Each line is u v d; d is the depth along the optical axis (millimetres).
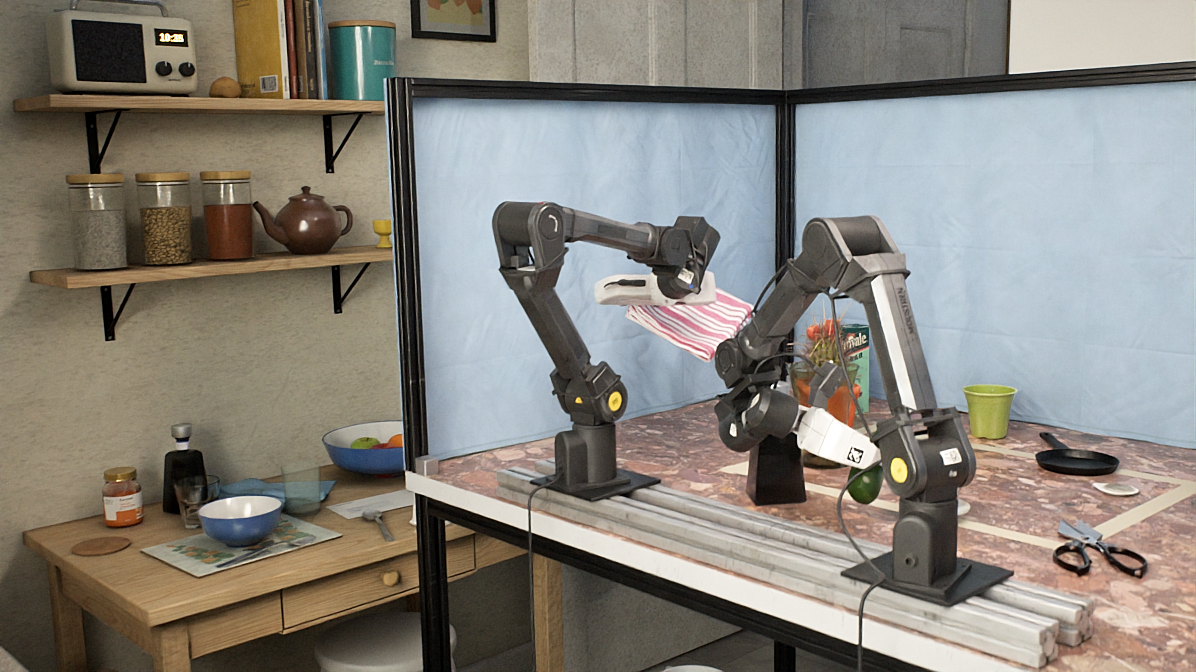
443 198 2006
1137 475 1869
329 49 2649
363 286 2769
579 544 1675
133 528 2292
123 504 2291
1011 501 1747
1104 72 2024
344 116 2691
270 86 2404
